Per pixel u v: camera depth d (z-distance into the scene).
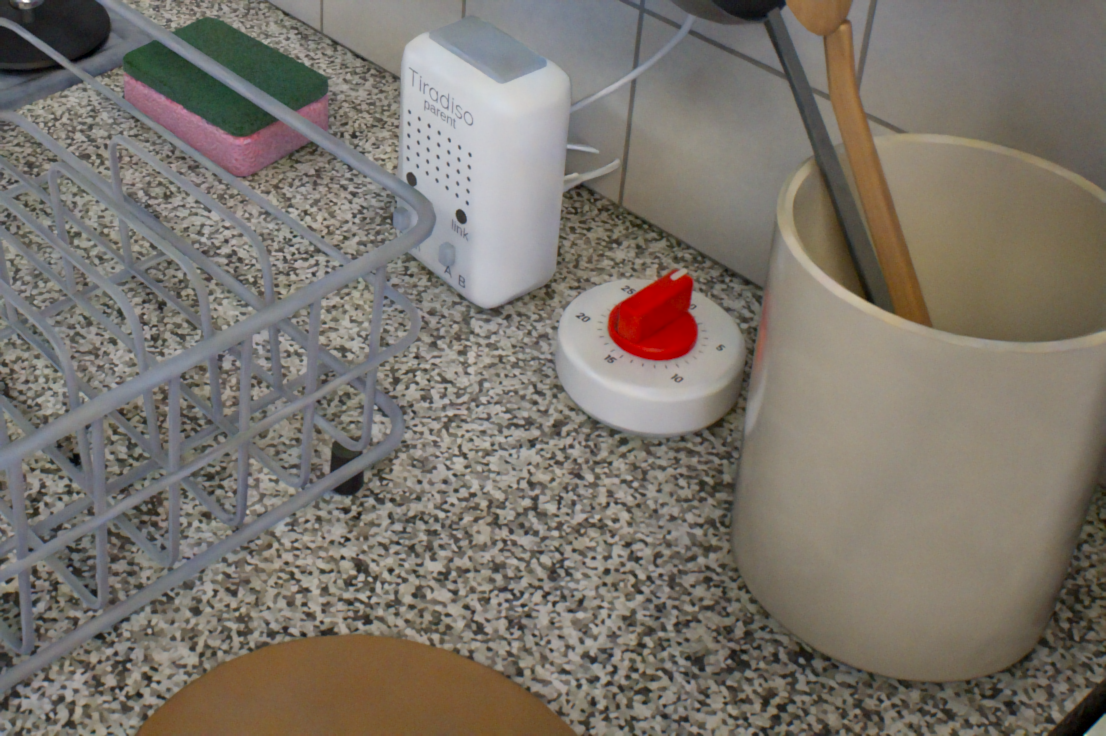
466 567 0.636
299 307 0.577
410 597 0.625
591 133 0.821
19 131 0.895
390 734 0.566
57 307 0.740
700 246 0.789
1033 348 0.506
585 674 0.594
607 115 0.808
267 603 0.625
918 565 0.556
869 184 0.547
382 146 0.874
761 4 0.595
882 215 0.550
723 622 0.611
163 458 0.656
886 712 0.578
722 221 0.772
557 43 0.819
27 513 0.666
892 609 0.569
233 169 0.852
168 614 0.622
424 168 0.753
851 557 0.567
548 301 0.766
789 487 0.579
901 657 0.579
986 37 0.634
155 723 0.572
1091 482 0.553
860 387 0.536
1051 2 0.608
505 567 0.636
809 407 0.557
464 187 0.731
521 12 0.831
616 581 0.629
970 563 0.552
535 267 0.754
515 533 0.650
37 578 0.638
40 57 0.944
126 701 0.590
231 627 0.616
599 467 0.678
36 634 0.616
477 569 0.635
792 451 0.572
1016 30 0.623
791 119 0.721
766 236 0.754
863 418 0.540
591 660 0.599
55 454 0.660
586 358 0.694
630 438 0.691
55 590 0.633
